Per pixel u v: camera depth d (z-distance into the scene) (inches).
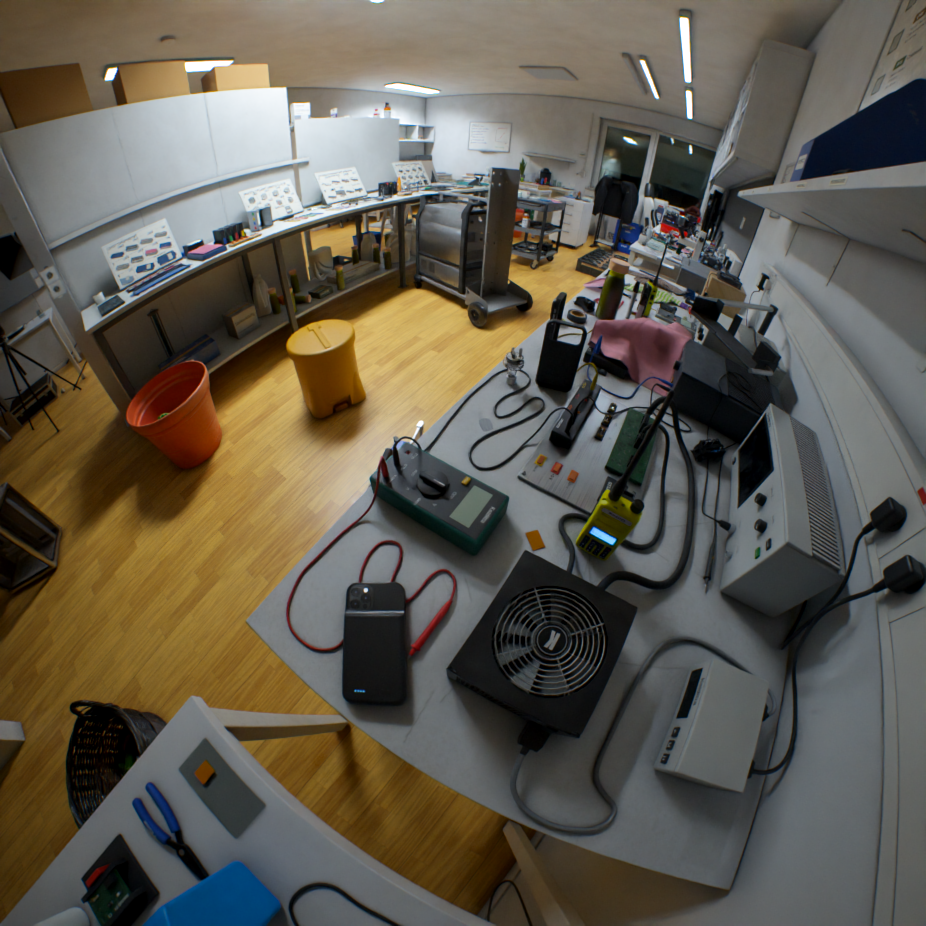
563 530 19.12
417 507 18.32
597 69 83.49
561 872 16.18
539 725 11.63
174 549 45.32
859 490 11.77
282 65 73.11
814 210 15.90
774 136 37.25
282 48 57.99
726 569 17.26
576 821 9.34
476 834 25.01
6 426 59.68
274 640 14.20
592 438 24.45
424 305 103.18
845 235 17.65
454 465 22.40
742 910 4.44
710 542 19.30
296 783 26.83
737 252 72.12
